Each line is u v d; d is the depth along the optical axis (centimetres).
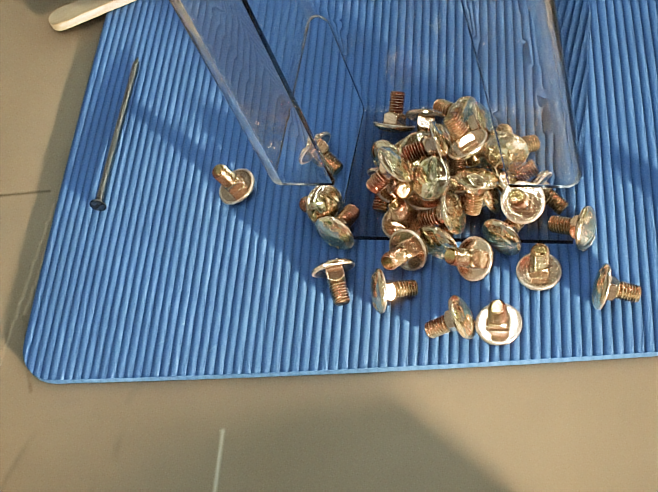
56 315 56.5
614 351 48.3
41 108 65.6
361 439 49.4
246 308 54.0
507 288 51.3
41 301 57.2
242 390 52.2
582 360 48.9
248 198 57.6
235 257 55.8
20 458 52.9
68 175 61.5
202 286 55.3
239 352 52.8
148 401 53.0
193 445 51.2
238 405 51.8
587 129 55.0
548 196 51.9
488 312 48.8
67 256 58.4
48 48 68.4
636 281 49.9
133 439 52.1
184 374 52.8
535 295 50.8
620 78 56.3
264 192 57.6
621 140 54.2
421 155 52.9
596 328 49.1
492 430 48.2
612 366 48.4
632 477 45.5
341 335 52.0
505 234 50.9
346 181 56.8
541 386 48.8
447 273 52.5
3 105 66.6
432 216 52.1
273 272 54.8
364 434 49.5
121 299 56.1
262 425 50.9
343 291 52.3
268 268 55.0
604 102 55.7
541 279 50.6
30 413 54.2
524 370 49.4
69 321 56.1
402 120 56.2
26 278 58.8
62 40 68.5
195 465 50.6
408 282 51.8
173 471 50.7
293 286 54.1
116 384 53.9
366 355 51.2
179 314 54.8
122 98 63.7
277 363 52.0
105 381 54.0
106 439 52.4
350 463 48.9
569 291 50.5
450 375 50.1
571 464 46.5
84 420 53.3
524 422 48.0
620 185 52.8
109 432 52.6
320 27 63.1
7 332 57.2
